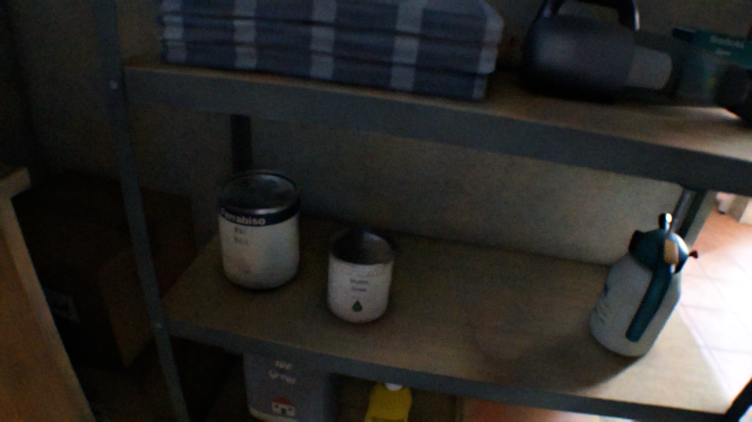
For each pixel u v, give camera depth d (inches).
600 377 27.76
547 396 26.83
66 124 41.46
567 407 27.07
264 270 31.15
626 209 36.77
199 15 20.45
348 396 44.77
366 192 39.88
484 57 19.31
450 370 27.49
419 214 40.10
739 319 67.79
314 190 40.60
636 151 18.91
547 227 38.75
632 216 36.98
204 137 39.77
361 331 29.73
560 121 19.40
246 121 38.22
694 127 21.81
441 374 27.22
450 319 31.56
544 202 37.69
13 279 20.45
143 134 40.61
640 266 27.45
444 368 27.59
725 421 25.75
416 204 39.68
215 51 21.12
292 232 31.35
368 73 20.62
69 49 37.57
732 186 18.86
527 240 39.66
